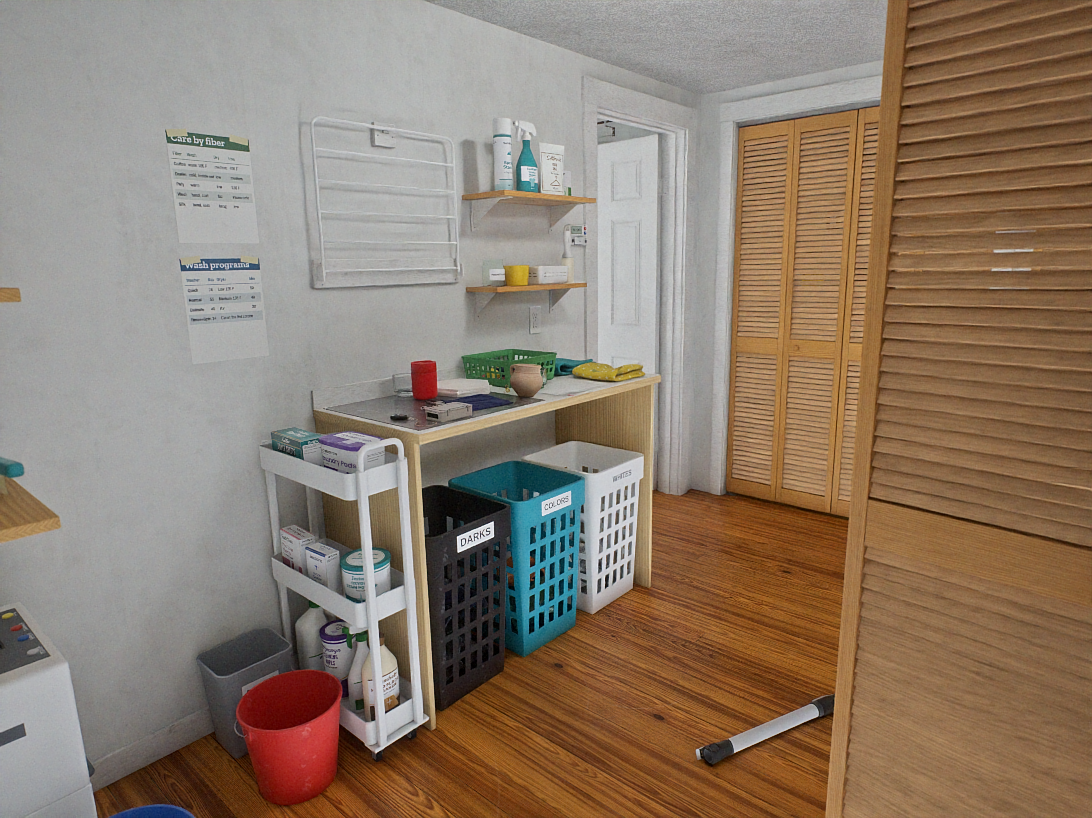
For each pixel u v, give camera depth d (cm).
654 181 363.5
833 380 341.3
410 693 197.1
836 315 336.5
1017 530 101.7
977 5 94.8
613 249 392.5
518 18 241.8
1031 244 94.5
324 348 212.0
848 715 125.1
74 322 161.6
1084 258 90.7
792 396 357.5
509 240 266.6
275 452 187.7
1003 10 93.4
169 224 174.5
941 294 104.3
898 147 105.1
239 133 184.8
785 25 254.4
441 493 235.8
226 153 182.8
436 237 239.5
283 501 207.9
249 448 197.8
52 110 153.4
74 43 154.9
